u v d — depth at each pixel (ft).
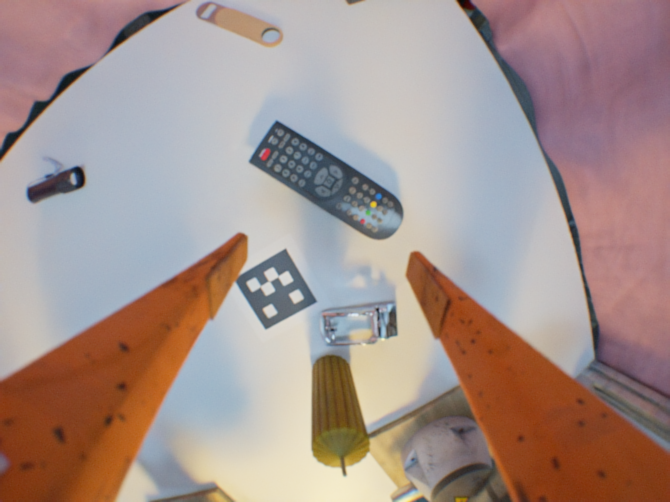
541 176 1.148
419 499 4.451
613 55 0.606
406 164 1.090
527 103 3.897
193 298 0.212
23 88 0.720
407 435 1.164
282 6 0.983
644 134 0.617
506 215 1.147
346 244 1.098
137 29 1.615
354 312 1.056
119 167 0.987
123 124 0.970
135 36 0.928
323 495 1.210
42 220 0.960
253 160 0.988
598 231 1.057
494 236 1.150
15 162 0.908
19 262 0.959
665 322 0.765
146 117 0.979
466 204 1.126
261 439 1.147
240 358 1.103
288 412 1.143
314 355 1.128
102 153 0.971
